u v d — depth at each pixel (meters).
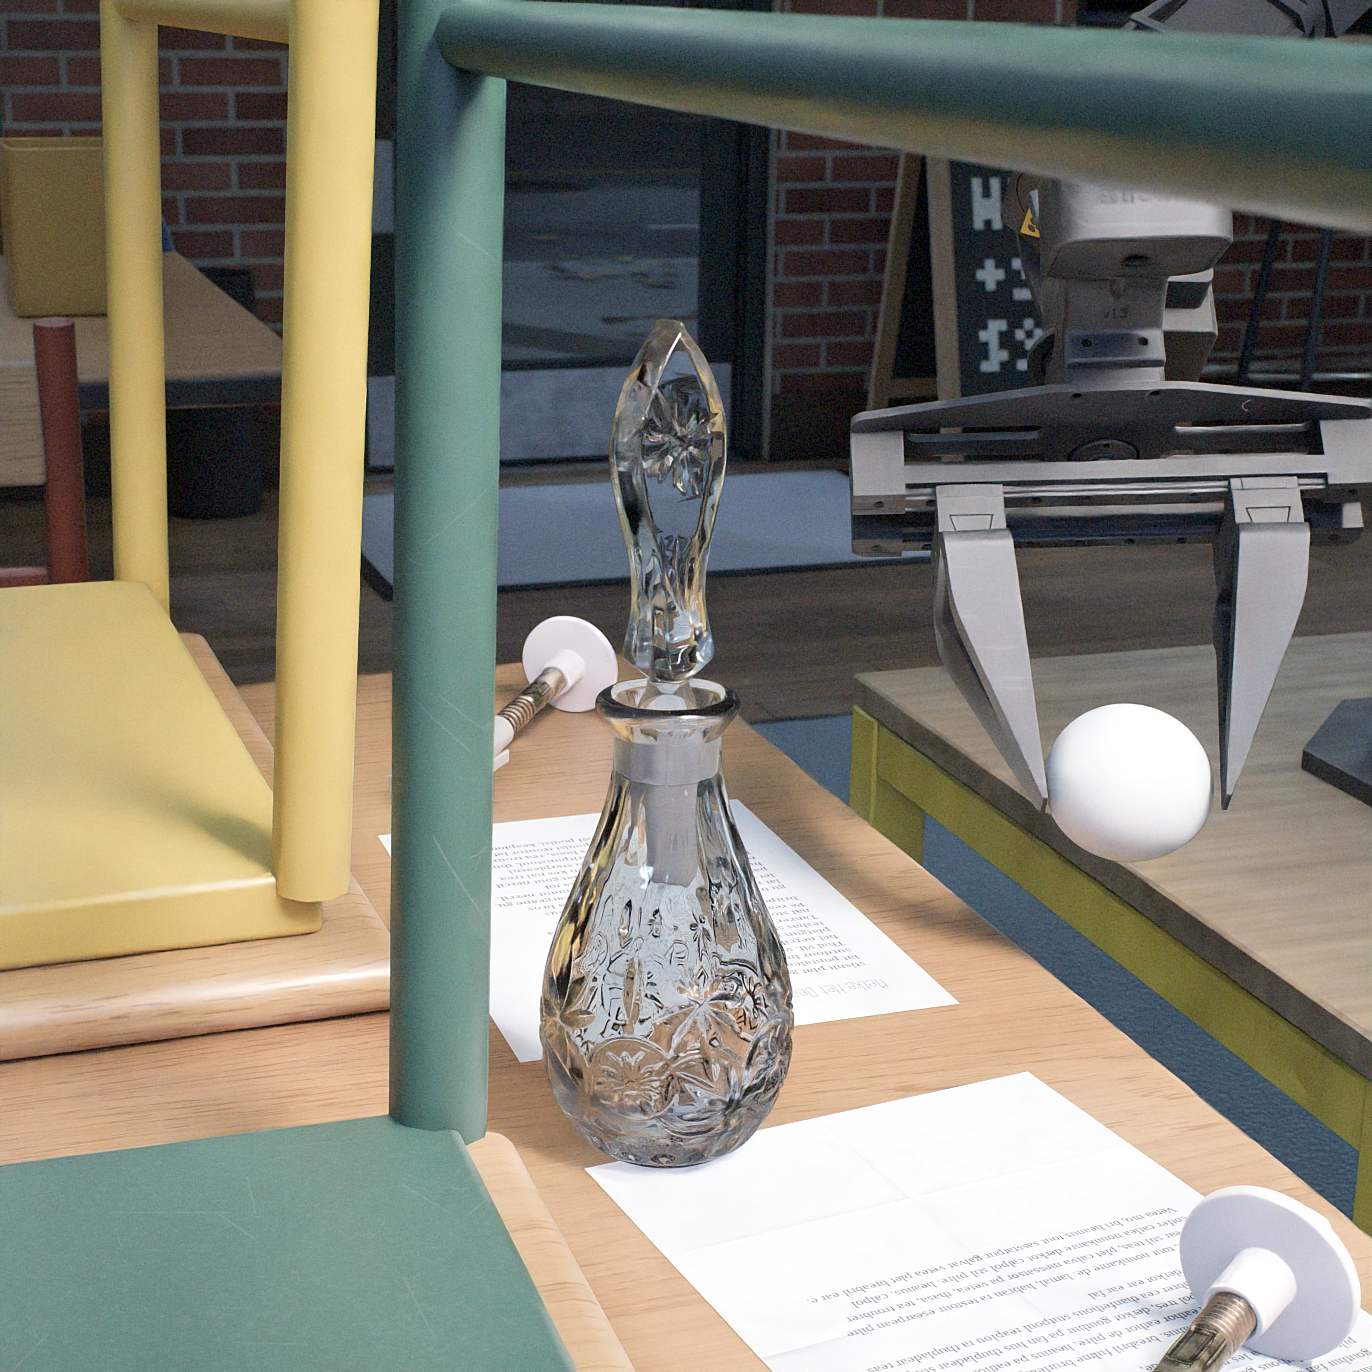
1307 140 0.176
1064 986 0.670
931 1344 0.491
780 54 0.281
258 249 4.763
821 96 0.269
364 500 4.776
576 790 0.825
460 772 0.489
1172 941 0.896
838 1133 0.581
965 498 0.675
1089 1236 0.535
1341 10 0.778
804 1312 0.503
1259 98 0.183
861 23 0.269
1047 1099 0.600
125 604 0.922
